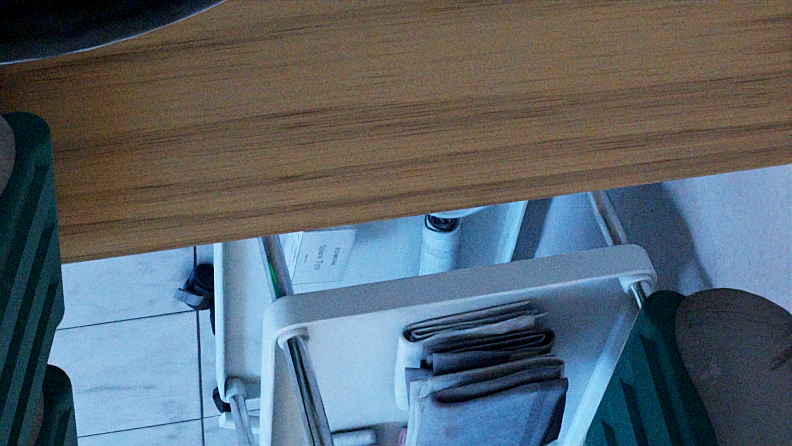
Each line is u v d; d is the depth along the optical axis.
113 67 0.329
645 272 1.205
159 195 0.374
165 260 1.801
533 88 0.381
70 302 1.819
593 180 0.426
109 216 0.375
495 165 0.405
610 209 1.259
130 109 0.343
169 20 0.269
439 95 0.372
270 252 1.180
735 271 1.169
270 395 1.202
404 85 0.365
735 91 0.407
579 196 1.520
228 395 1.718
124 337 1.923
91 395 2.027
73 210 0.369
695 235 1.239
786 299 1.084
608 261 1.202
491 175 0.409
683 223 1.262
